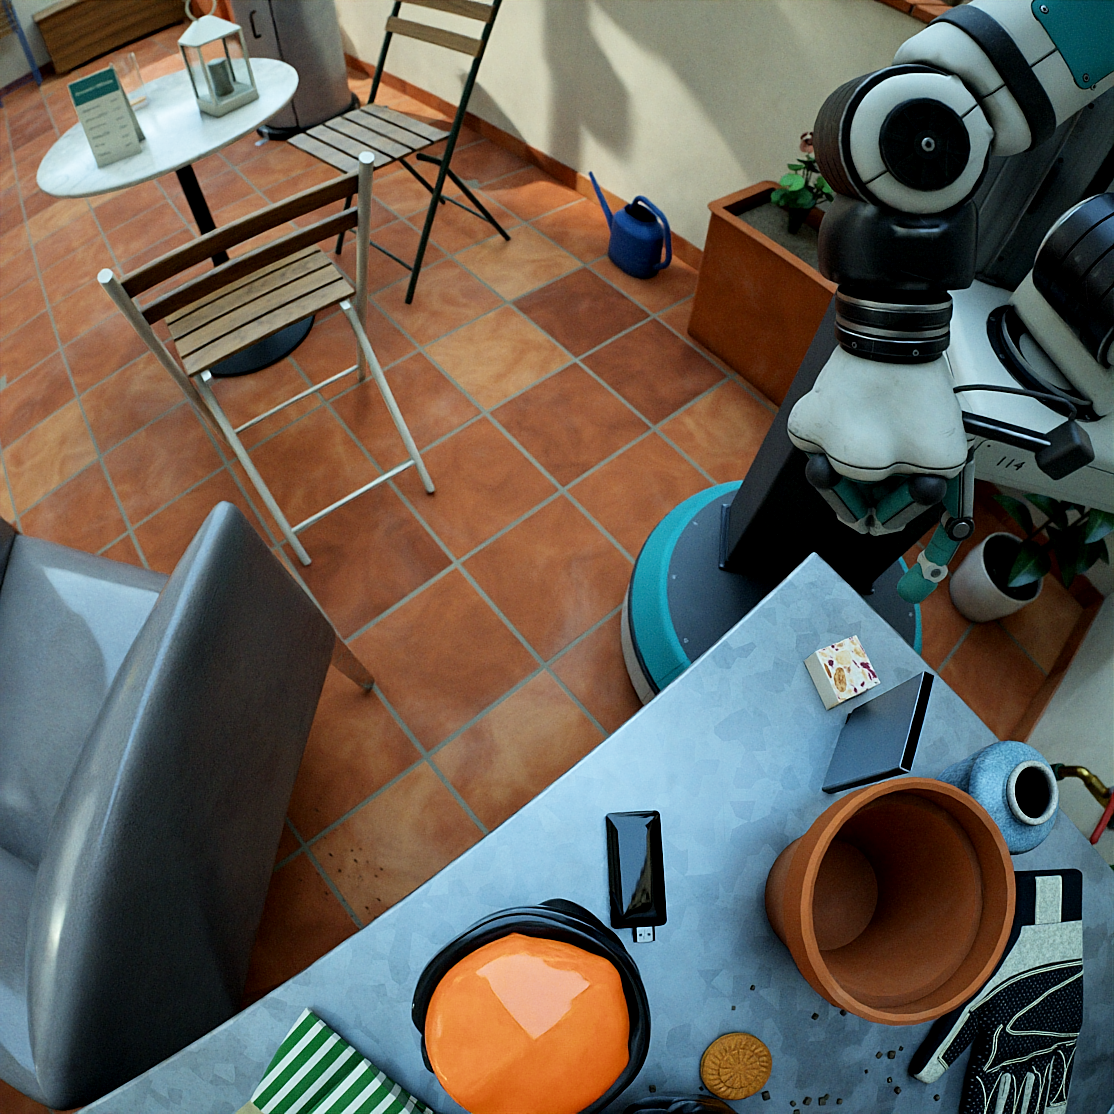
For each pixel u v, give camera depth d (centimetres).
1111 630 118.4
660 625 110.2
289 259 119.7
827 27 108.1
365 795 117.2
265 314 112.4
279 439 155.7
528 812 38.8
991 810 32.3
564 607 137.8
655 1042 32.1
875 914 35.0
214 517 63.0
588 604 138.3
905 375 27.2
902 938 31.2
